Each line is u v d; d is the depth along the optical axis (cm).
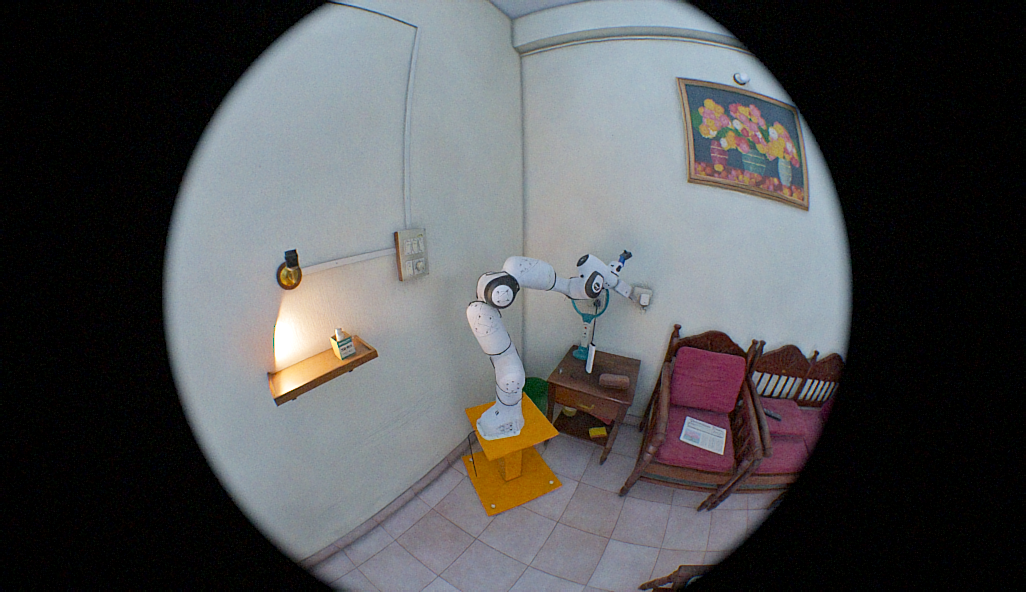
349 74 45.5
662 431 77.9
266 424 42.4
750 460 50.7
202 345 26.1
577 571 56.5
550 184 140.0
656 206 110.6
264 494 32.8
